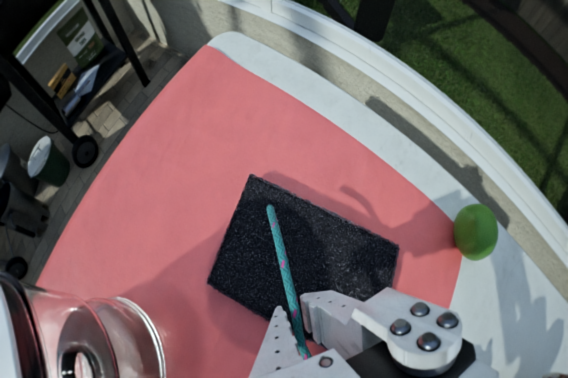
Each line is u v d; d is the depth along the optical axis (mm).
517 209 498
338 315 89
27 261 944
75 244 206
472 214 165
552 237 440
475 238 159
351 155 230
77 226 212
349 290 173
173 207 220
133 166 234
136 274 199
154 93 1256
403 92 620
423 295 182
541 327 152
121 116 1219
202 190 224
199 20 996
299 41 742
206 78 269
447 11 1525
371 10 1108
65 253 202
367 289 172
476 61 1290
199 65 275
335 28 649
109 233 213
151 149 240
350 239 186
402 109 646
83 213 217
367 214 210
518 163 1007
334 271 178
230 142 240
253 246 187
